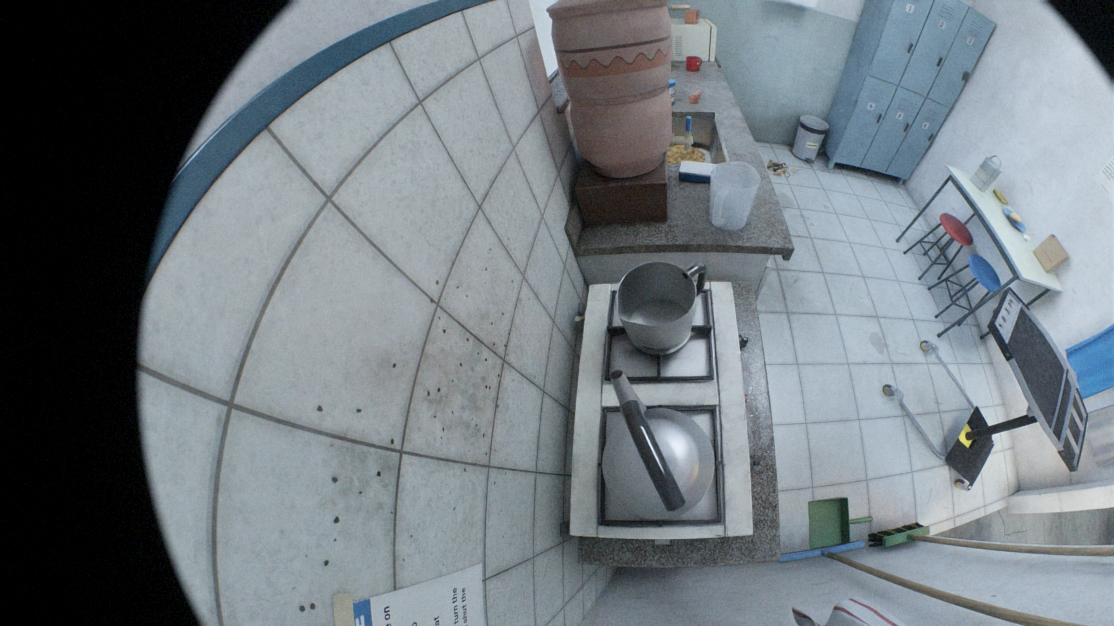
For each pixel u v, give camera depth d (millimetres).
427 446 234
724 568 1104
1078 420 614
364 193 141
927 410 1403
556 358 601
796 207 1961
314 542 100
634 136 493
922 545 906
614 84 383
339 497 130
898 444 1344
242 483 60
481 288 330
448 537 243
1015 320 775
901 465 1303
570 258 673
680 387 560
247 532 55
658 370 545
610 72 361
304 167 84
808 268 1744
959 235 1328
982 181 1063
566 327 662
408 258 204
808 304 1646
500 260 370
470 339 313
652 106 452
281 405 94
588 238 692
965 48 791
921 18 753
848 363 1512
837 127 1868
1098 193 467
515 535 383
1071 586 212
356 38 69
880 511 1228
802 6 1100
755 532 548
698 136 1071
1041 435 1062
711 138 1050
